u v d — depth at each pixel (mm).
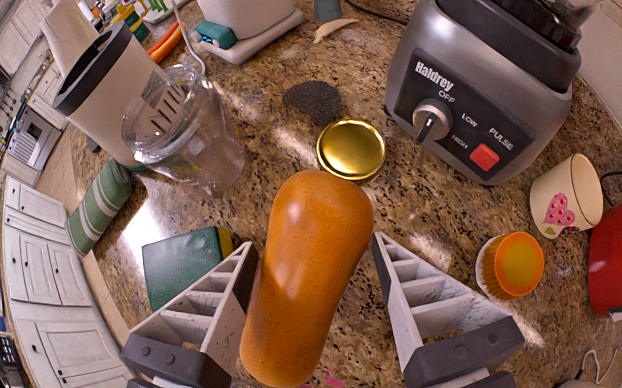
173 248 183
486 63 114
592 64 115
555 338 139
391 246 106
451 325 74
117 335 953
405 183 222
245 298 98
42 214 870
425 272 90
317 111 257
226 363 67
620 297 73
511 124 126
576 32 58
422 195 217
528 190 207
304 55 293
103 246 223
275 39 313
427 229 206
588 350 105
